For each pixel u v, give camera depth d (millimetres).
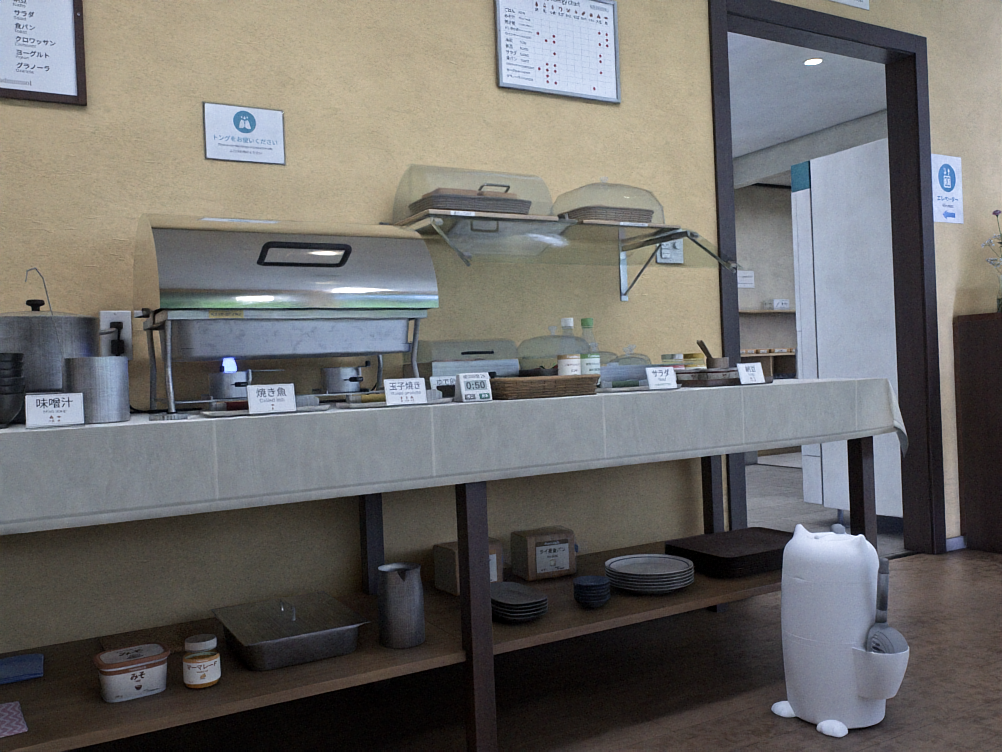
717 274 3092
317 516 2367
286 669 1763
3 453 1370
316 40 2386
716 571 2356
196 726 2152
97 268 2109
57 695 1669
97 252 2110
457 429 1761
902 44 3592
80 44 2084
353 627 1826
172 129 2199
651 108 2957
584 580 2171
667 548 2525
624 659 2510
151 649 1692
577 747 1941
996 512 3615
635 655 2540
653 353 2945
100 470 1438
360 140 2444
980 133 3870
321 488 1621
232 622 1882
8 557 2009
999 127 3941
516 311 2685
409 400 1752
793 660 2034
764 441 2181
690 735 1979
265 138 2310
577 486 2786
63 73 2073
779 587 2286
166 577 2176
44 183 2056
